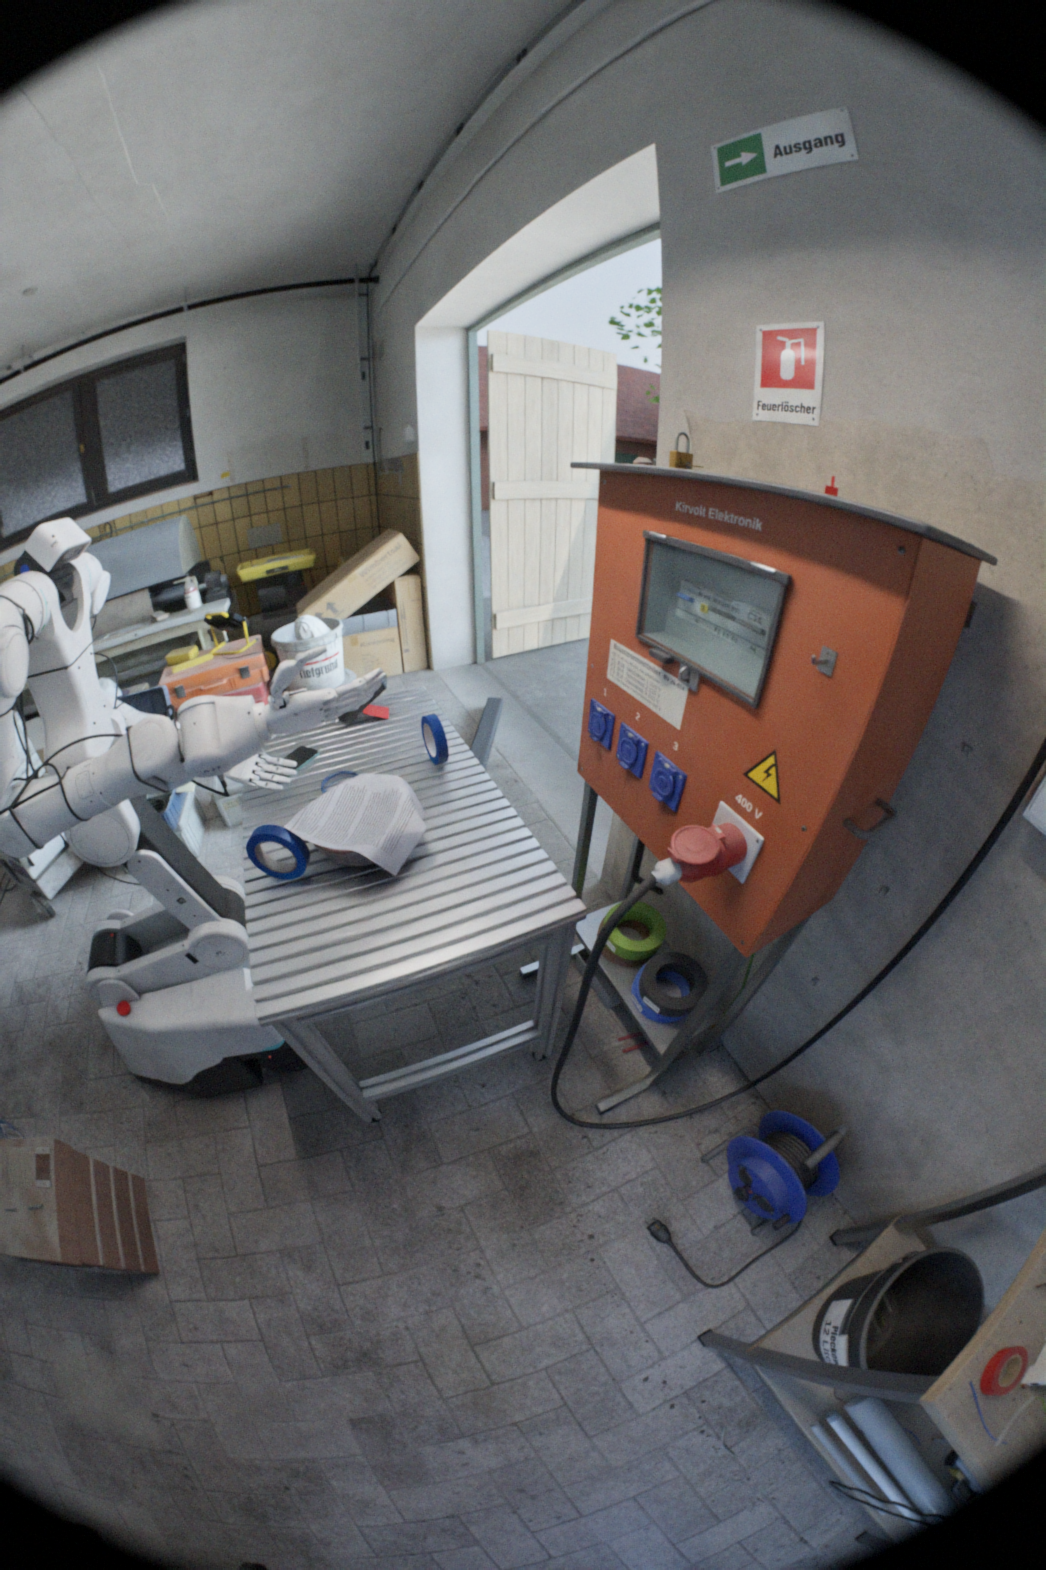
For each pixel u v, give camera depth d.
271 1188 0.873
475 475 2.558
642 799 0.841
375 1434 0.351
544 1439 0.360
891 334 0.329
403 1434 0.361
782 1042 0.973
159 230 0.899
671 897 1.336
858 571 0.359
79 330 1.544
